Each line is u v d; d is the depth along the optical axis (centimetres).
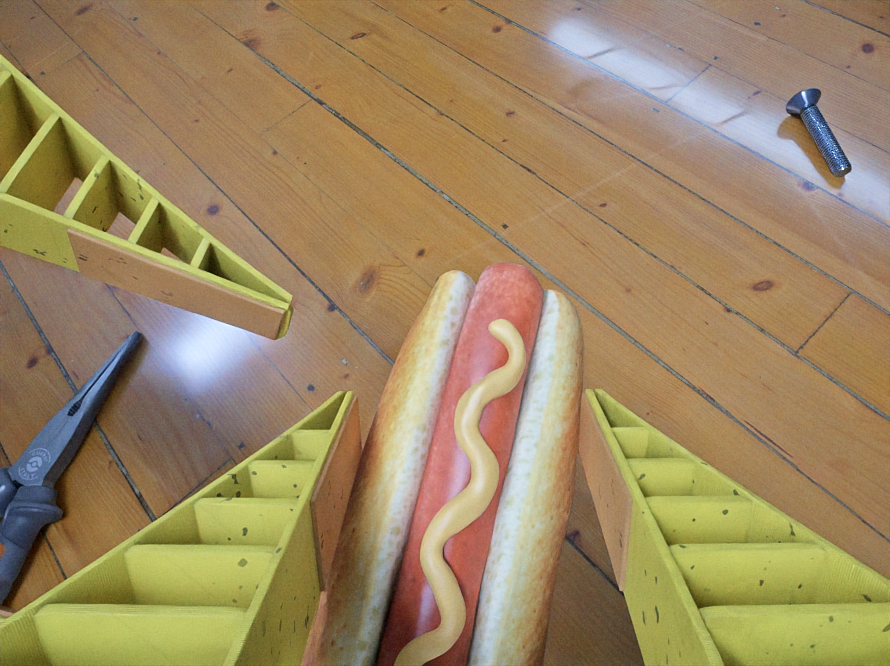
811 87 46.6
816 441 34.0
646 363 37.6
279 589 10.0
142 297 45.9
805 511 32.3
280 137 52.2
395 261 44.1
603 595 31.8
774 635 8.9
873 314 37.1
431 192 46.8
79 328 45.3
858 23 49.2
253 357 41.9
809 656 9.0
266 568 10.4
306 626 11.6
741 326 37.9
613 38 52.4
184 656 9.2
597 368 37.9
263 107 54.5
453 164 47.9
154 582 10.6
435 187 47.0
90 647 9.2
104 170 15.1
